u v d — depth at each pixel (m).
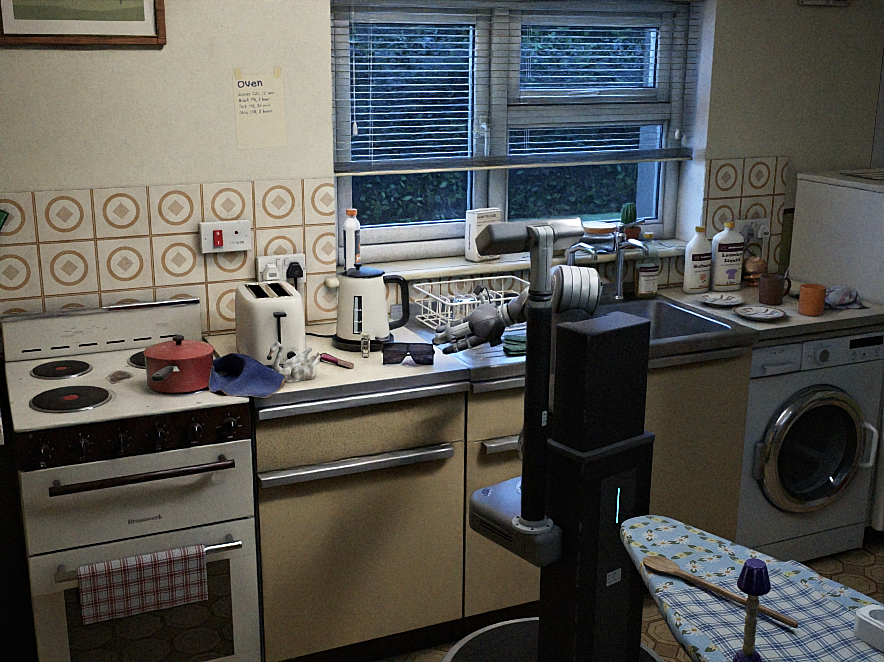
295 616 2.830
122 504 2.529
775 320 3.361
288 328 2.800
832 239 3.750
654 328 3.641
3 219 2.795
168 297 3.055
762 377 3.354
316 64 3.076
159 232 2.999
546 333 2.138
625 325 2.200
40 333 2.889
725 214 3.829
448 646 3.142
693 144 3.791
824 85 3.882
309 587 2.826
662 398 3.175
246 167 3.064
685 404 3.219
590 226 3.638
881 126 4.047
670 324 3.571
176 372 2.592
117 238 2.955
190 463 2.575
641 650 2.659
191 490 2.593
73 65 2.804
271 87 3.037
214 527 2.643
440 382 2.818
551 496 2.278
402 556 2.926
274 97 3.047
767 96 3.786
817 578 1.775
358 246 3.252
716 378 3.245
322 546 2.812
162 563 2.536
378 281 2.980
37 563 2.478
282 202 3.128
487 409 2.924
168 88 2.920
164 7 2.846
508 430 2.971
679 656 3.099
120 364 2.866
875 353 3.532
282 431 2.683
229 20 2.943
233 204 3.068
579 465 2.191
